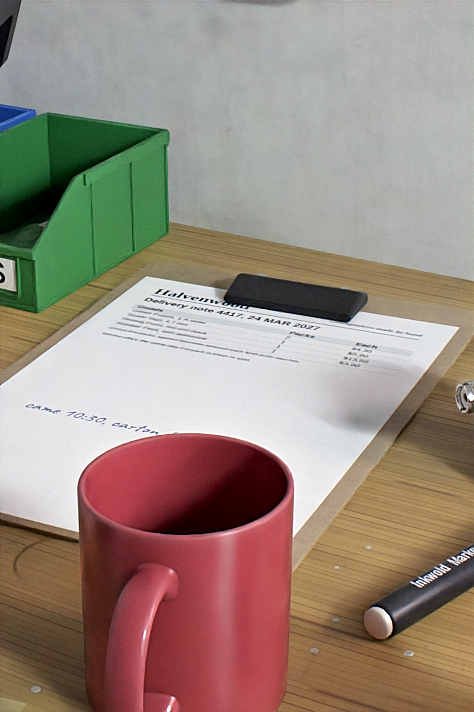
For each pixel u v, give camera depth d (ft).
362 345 3.013
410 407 2.758
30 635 2.184
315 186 3.492
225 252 3.544
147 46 3.655
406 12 3.237
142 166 3.527
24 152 3.711
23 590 2.297
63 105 3.851
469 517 2.406
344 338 3.048
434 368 2.900
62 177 3.791
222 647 1.875
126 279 3.424
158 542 1.828
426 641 2.101
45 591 2.291
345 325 3.106
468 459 2.583
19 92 3.922
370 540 2.367
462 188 3.274
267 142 3.535
